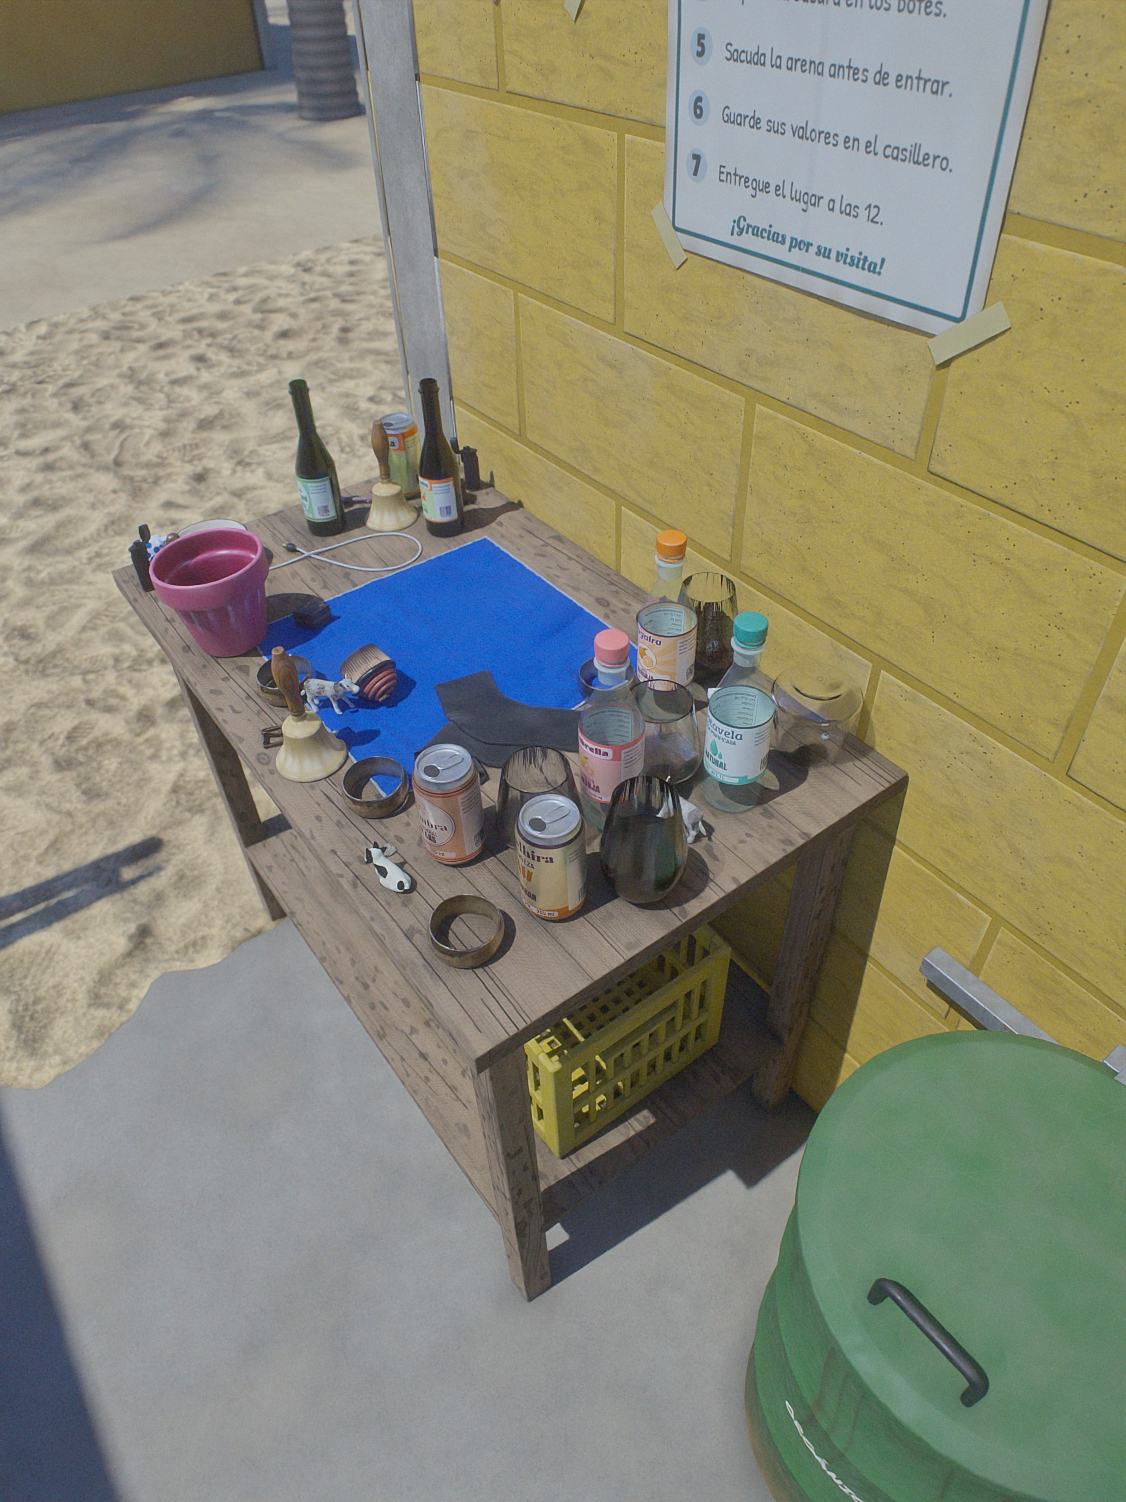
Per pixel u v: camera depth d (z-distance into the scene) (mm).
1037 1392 782
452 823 979
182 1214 1550
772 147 900
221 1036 1784
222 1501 1269
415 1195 1566
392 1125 1654
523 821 913
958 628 973
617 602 1367
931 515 941
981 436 859
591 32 1017
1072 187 707
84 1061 1751
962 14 709
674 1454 1299
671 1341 1402
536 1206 1254
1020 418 821
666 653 1116
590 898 996
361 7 1330
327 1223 1537
